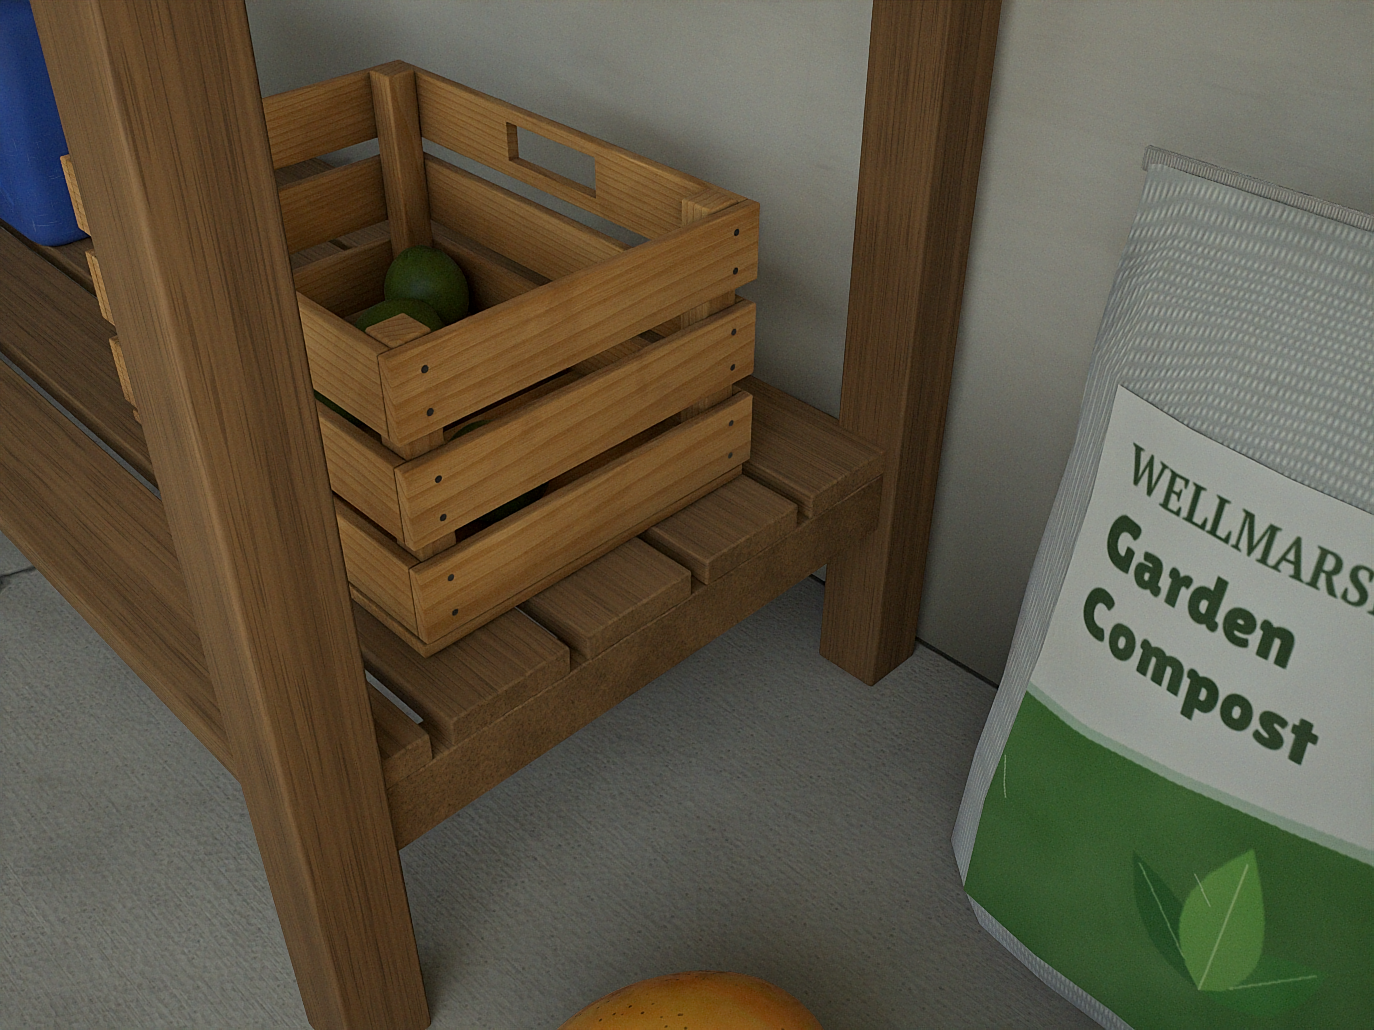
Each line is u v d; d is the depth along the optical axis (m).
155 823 0.957
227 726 0.671
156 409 0.547
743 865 0.930
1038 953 0.822
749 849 0.941
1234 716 0.638
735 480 0.912
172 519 0.594
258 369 0.537
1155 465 0.637
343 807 0.685
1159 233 0.639
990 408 0.959
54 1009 0.836
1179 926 0.719
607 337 0.750
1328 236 0.586
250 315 0.523
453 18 1.216
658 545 0.875
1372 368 0.570
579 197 0.900
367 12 1.310
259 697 0.614
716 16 0.988
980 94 0.817
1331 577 0.582
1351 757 0.604
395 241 1.049
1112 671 0.686
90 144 0.480
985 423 0.968
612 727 1.034
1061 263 0.865
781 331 1.080
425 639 0.753
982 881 0.842
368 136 0.999
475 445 0.713
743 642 1.111
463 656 0.774
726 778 0.993
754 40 0.971
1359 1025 0.656
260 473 0.559
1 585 1.167
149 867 0.926
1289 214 0.596
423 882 0.917
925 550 1.031
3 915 0.892
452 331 0.670
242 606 0.583
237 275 0.512
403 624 0.767
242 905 0.901
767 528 0.876
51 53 0.471
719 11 0.984
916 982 0.856
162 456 0.567
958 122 0.813
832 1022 0.833
